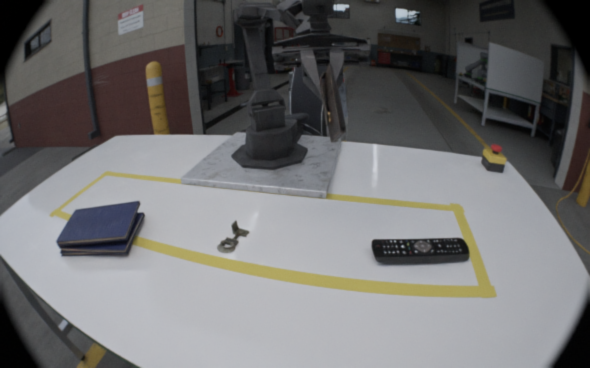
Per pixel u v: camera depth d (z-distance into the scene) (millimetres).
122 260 458
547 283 344
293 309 383
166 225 561
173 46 2554
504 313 320
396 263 455
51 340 869
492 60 3477
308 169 740
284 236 532
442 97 6295
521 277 376
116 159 913
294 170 736
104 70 2881
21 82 3467
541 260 400
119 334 314
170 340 322
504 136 3701
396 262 445
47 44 2862
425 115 4456
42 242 474
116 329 321
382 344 319
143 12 2400
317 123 1938
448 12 10653
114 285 400
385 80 8359
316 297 402
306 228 552
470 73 4719
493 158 740
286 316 371
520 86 3494
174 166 827
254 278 438
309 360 307
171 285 416
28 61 3149
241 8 626
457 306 356
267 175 714
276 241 519
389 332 335
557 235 454
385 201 630
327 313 374
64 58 2929
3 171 3125
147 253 481
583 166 1895
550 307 295
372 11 12308
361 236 525
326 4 353
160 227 555
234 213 601
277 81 7763
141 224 562
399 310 367
